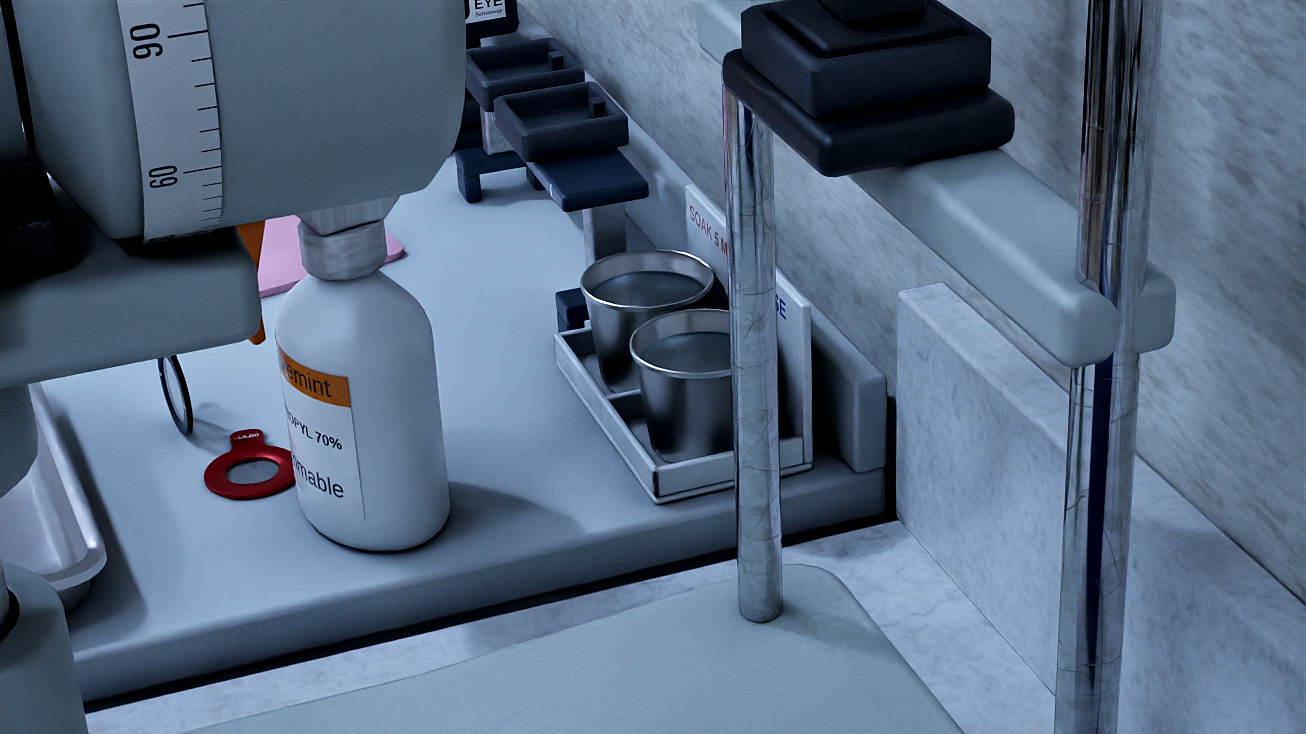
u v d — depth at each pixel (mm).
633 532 850
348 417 811
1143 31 457
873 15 551
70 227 514
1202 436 687
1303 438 634
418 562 834
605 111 992
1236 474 672
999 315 804
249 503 876
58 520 862
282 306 832
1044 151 747
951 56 548
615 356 918
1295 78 603
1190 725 686
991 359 783
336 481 828
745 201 690
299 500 861
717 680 735
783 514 870
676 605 774
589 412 927
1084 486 508
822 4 563
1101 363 492
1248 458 664
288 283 1038
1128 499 512
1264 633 636
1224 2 628
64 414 945
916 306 822
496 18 1159
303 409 824
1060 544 745
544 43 1063
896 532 870
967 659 796
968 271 525
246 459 902
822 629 757
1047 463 743
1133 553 698
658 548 857
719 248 920
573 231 1082
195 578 831
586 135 973
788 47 551
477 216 1102
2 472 511
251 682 804
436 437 832
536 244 1071
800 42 557
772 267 704
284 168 471
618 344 914
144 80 441
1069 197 737
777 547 752
